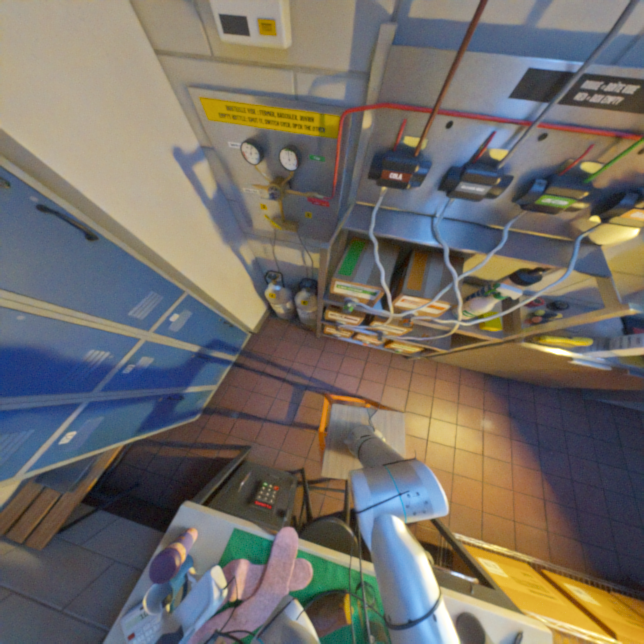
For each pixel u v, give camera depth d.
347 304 0.792
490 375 1.622
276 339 1.719
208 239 0.818
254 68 0.441
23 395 0.492
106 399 0.701
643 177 0.429
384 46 0.355
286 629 0.414
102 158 0.443
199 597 0.472
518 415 1.484
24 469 0.555
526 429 1.442
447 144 0.459
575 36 0.317
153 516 1.111
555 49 0.331
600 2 0.288
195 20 0.397
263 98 0.476
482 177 0.462
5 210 0.368
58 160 0.388
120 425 0.800
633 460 1.369
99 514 1.040
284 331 1.757
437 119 0.424
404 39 0.358
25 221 0.394
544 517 1.215
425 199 0.592
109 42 0.389
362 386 1.552
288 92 0.464
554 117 0.381
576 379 1.102
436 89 0.385
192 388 1.182
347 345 1.711
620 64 0.329
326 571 0.605
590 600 0.870
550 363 0.973
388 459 0.528
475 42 0.344
